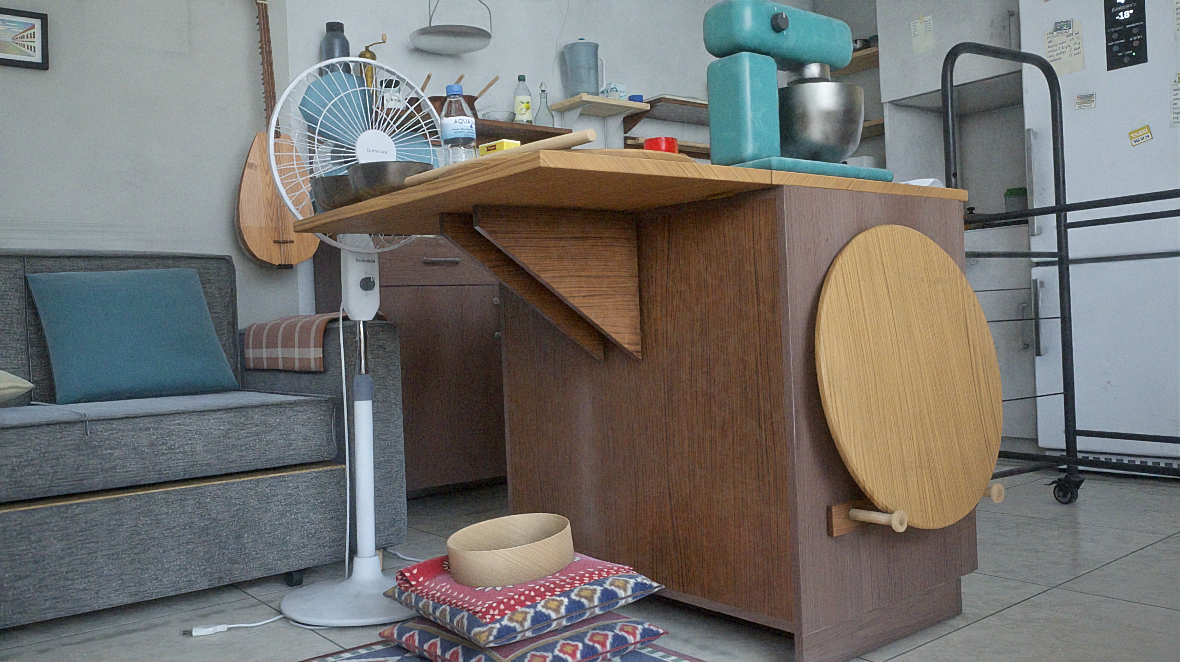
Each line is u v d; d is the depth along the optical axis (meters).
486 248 1.688
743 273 1.568
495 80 3.258
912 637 1.670
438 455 2.902
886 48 3.770
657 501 1.750
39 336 2.399
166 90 2.827
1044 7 3.155
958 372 1.692
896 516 1.480
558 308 1.784
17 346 2.367
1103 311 3.043
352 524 2.241
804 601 1.501
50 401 2.411
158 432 1.951
